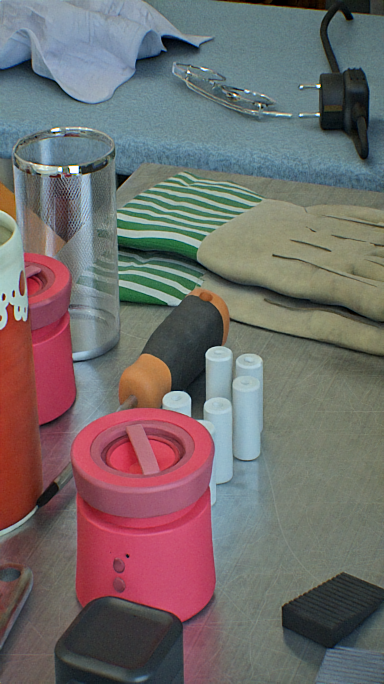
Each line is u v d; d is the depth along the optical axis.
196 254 1.113
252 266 1.090
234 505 0.885
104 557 0.787
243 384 0.920
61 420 0.968
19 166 1.004
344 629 0.781
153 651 0.724
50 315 0.947
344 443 0.938
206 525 0.799
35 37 1.469
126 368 0.963
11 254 0.838
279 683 0.757
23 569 0.823
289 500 0.888
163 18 1.543
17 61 1.510
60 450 0.938
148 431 0.821
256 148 1.343
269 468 0.917
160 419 0.823
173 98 1.450
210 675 0.763
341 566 0.835
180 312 1.004
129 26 1.488
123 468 0.802
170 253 1.142
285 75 1.497
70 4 1.497
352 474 0.910
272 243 1.107
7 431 0.853
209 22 1.641
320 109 1.370
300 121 1.393
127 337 1.057
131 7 1.540
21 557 0.848
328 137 1.359
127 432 0.814
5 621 0.785
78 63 1.505
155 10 1.545
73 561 0.844
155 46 1.518
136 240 1.132
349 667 0.759
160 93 1.462
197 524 0.791
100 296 1.025
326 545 0.851
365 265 1.071
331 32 1.605
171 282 1.105
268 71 1.507
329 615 0.784
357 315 1.062
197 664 0.770
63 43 1.492
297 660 0.771
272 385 0.998
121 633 0.738
